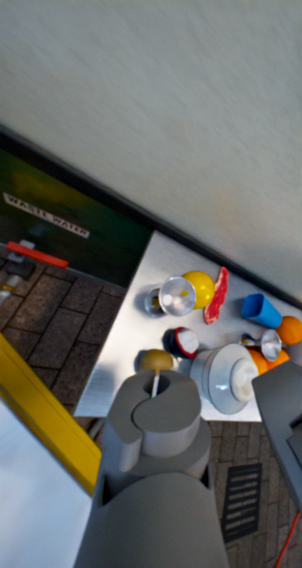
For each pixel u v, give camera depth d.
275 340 0.462
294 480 0.169
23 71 0.218
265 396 0.229
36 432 0.250
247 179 0.290
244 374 0.345
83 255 0.626
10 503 0.207
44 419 0.557
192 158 0.275
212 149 0.260
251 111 0.216
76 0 0.167
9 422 0.220
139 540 0.075
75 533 0.229
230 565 0.898
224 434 1.045
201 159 0.275
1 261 0.688
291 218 0.343
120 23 0.174
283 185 0.289
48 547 0.215
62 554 0.220
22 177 0.364
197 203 0.349
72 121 0.258
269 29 0.164
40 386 0.578
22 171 0.350
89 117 0.250
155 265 0.393
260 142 0.242
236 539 0.945
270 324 0.510
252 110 0.215
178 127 0.243
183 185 0.319
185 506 0.089
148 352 0.315
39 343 0.695
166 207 0.371
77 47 0.193
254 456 1.126
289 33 0.164
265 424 0.203
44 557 0.211
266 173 0.277
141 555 0.071
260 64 0.183
